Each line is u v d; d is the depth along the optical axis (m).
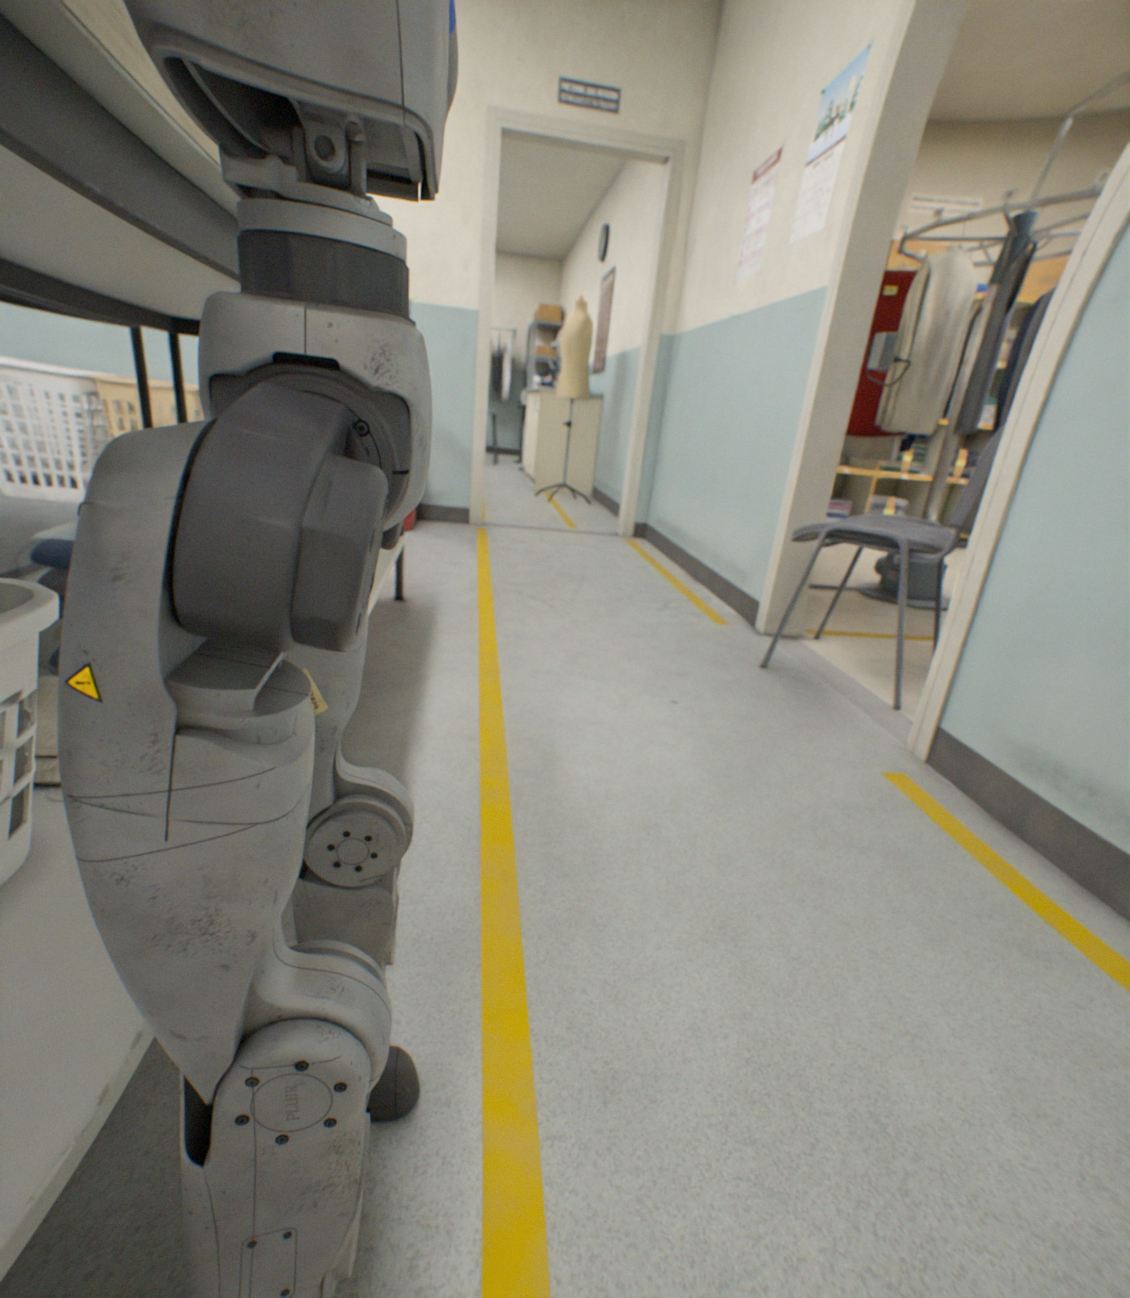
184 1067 0.373
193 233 0.583
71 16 0.386
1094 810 1.260
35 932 0.622
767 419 2.709
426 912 1.030
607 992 0.922
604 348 6.200
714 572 3.173
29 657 0.639
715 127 3.531
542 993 0.910
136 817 0.305
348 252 0.343
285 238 0.336
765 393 2.742
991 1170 0.772
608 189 6.434
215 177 0.561
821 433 2.373
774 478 2.616
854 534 2.010
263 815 0.319
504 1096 0.772
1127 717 1.210
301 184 0.340
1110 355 1.297
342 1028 0.395
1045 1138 0.817
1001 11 3.879
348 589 0.285
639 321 4.940
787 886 1.176
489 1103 0.763
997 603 1.500
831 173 2.330
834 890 1.179
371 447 0.353
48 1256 0.645
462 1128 0.734
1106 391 1.294
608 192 6.426
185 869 0.320
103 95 0.458
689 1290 0.634
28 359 3.741
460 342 3.943
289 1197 0.407
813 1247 0.676
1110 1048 0.947
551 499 5.923
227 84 0.372
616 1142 0.737
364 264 0.349
